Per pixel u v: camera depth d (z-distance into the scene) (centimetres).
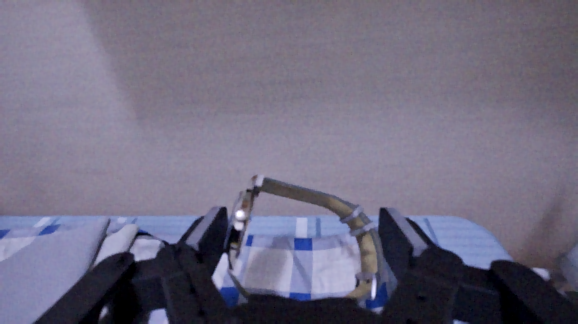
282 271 19.9
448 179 28.8
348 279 18.7
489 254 19.2
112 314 9.1
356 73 23.6
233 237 11.5
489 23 20.2
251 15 22.0
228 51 23.9
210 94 26.6
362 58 22.8
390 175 29.5
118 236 20.6
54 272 19.1
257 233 23.3
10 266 20.2
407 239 10.1
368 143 27.5
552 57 20.9
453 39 21.1
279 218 24.4
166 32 23.7
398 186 30.2
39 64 27.2
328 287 18.5
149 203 37.7
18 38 25.8
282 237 22.3
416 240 10.0
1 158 36.3
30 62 27.2
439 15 20.3
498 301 7.9
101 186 36.9
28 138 33.4
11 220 28.5
